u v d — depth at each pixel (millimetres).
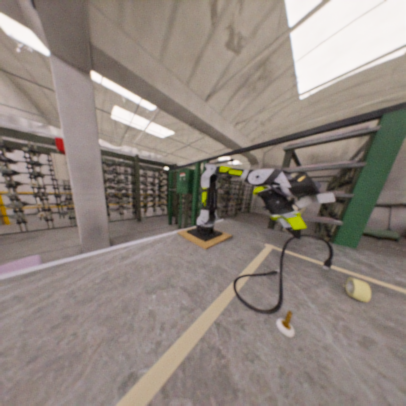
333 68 2005
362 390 131
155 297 235
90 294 235
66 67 1066
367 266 371
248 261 373
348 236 773
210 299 235
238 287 268
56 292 237
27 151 1907
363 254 450
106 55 1247
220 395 124
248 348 163
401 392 131
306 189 236
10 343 158
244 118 2863
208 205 501
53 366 139
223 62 1749
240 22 1407
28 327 177
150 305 218
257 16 1380
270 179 277
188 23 1342
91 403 116
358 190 727
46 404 115
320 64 1947
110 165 2825
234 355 155
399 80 2074
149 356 151
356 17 1434
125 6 1152
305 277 310
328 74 2105
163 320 194
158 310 209
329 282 295
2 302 213
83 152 1256
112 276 286
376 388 133
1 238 1818
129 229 2457
